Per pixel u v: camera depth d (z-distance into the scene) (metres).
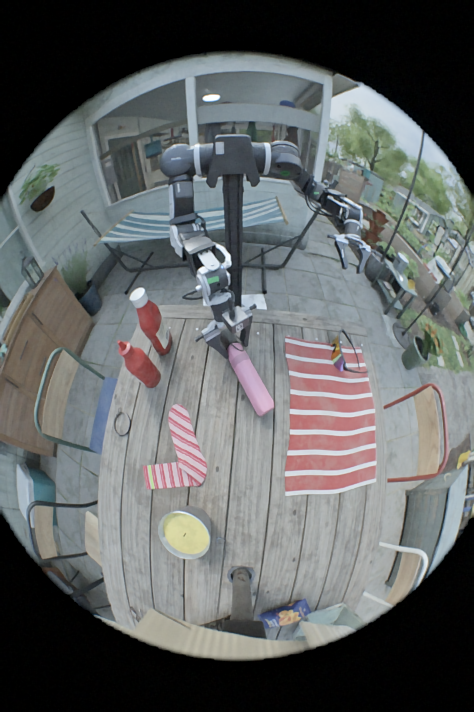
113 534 0.239
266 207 1.362
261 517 0.306
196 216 0.395
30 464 0.580
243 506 0.321
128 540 0.241
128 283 1.841
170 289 1.733
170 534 0.226
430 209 2.816
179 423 0.412
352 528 0.256
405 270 1.418
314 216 1.224
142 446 0.380
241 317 0.342
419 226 4.014
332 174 6.633
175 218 0.376
